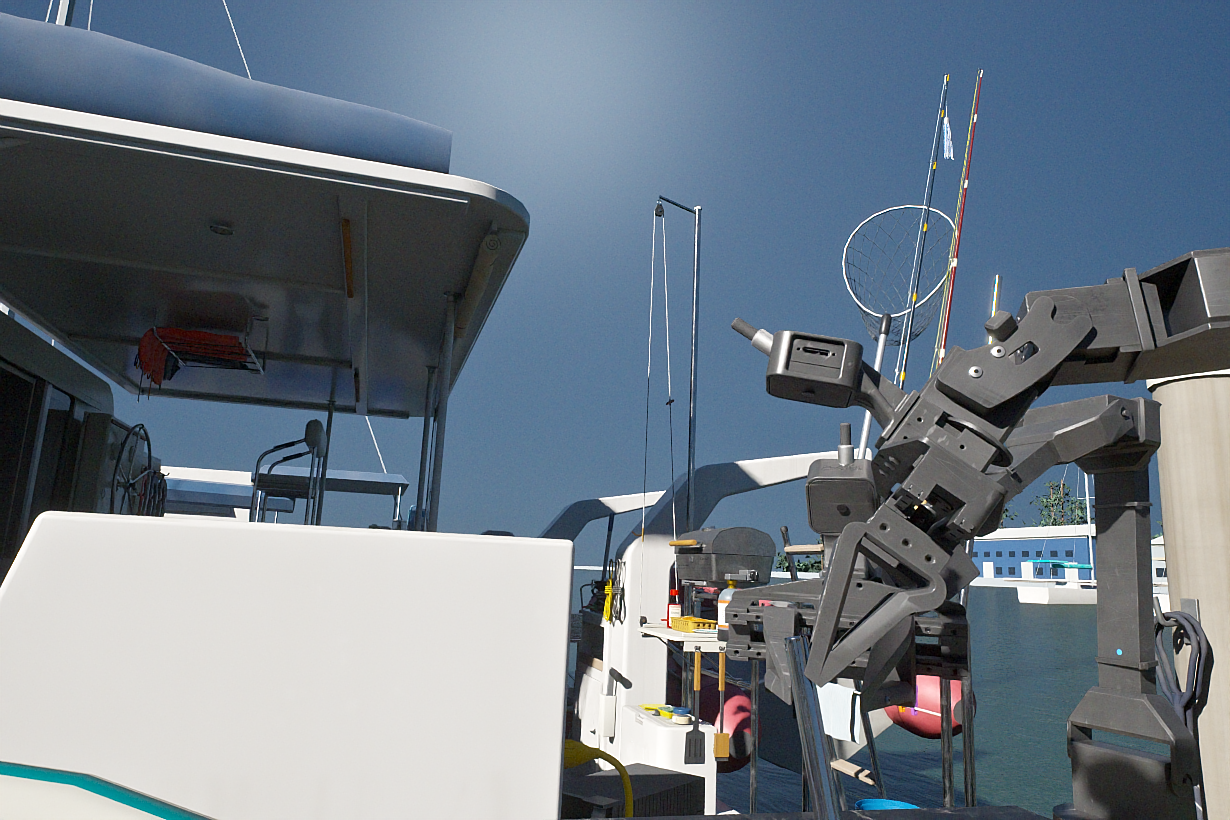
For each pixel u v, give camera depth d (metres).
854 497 0.549
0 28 4.500
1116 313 0.402
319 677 1.491
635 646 3.577
